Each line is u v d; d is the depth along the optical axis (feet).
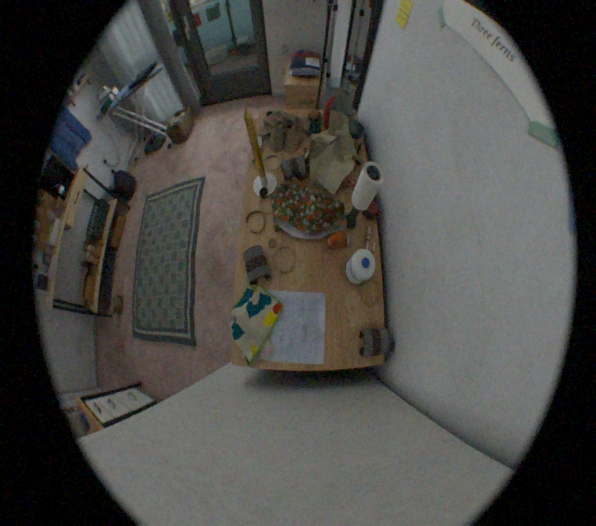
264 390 1.405
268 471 0.514
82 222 3.158
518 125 0.241
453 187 0.732
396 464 0.479
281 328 1.528
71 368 1.903
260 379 1.666
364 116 2.051
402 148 1.245
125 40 1.696
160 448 0.420
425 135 0.917
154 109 4.972
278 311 1.529
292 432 0.828
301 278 1.633
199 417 0.794
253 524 0.253
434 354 0.859
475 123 0.481
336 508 0.332
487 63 0.274
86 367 2.728
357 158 1.770
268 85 5.795
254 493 0.385
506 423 0.238
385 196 1.656
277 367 1.449
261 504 0.341
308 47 4.350
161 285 4.298
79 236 3.041
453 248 0.764
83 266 3.218
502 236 0.427
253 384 1.511
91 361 3.082
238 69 5.029
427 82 0.756
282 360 1.464
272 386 1.514
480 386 0.454
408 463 0.459
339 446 0.690
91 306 3.133
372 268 1.349
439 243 0.889
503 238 0.422
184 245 4.596
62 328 1.868
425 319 1.002
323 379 1.735
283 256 1.676
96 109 2.599
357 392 1.344
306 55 4.073
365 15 1.269
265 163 1.896
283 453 0.644
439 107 0.716
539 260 0.235
